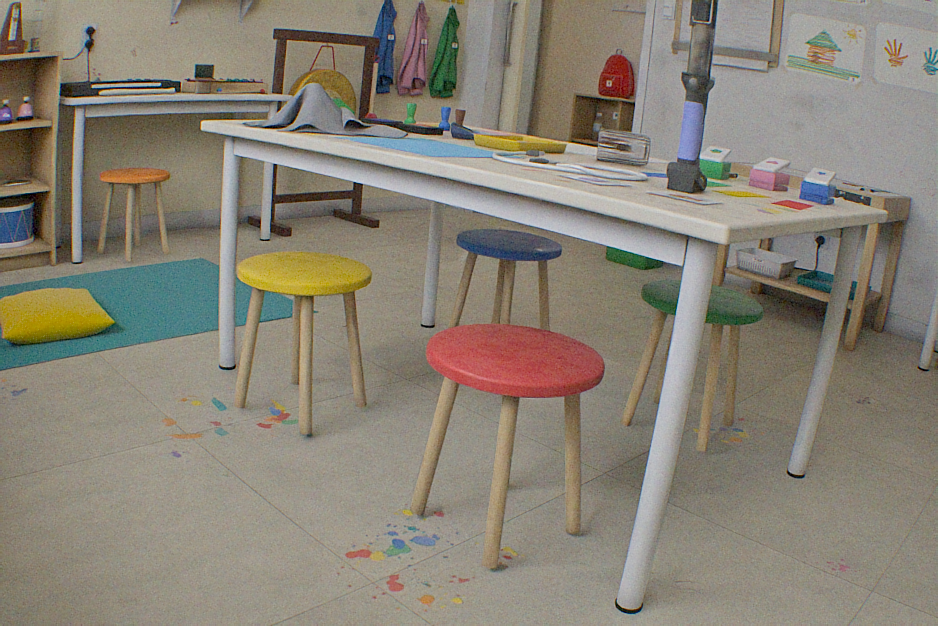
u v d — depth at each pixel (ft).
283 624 3.363
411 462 5.061
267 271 5.026
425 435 5.466
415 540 4.190
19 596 3.087
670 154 11.553
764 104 10.355
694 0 3.585
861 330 9.529
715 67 10.768
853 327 8.491
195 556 3.752
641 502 3.573
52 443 4.585
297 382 5.959
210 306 7.642
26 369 5.617
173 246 9.973
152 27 9.663
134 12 9.373
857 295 8.400
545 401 6.280
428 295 7.666
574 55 18.794
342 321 7.684
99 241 9.905
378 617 3.516
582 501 4.790
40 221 8.735
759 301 10.368
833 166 9.814
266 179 10.461
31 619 2.959
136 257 9.264
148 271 8.649
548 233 13.371
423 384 6.359
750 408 6.547
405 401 5.993
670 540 4.420
